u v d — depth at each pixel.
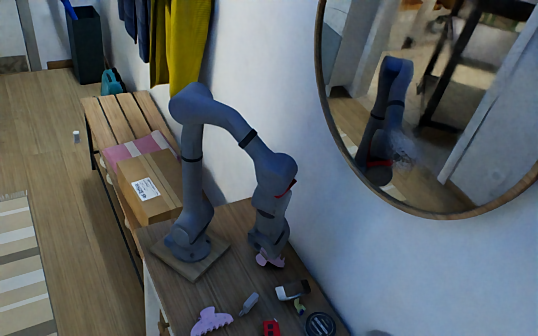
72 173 2.420
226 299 1.128
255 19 1.205
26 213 2.180
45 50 2.980
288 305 1.144
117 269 2.044
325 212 1.113
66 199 2.286
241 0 1.250
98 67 2.975
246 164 1.467
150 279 1.281
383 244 0.943
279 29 1.112
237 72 1.374
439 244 0.805
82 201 2.294
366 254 1.003
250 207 1.366
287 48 1.099
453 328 0.821
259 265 1.218
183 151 0.971
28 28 2.828
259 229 1.054
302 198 1.197
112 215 2.260
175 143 2.050
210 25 1.472
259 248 1.157
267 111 1.261
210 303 1.112
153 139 1.995
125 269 2.051
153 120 2.144
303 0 0.999
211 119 0.874
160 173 1.715
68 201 2.279
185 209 1.089
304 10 1.004
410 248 0.874
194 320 1.073
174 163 1.767
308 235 1.213
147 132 2.074
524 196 0.642
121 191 1.790
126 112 2.154
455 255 0.778
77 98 2.891
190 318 1.075
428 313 0.870
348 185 1.005
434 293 0.843
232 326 1.078
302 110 1.102
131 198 1.677
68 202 2.275
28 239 2.077
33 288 1.909
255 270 1.204
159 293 1.110
